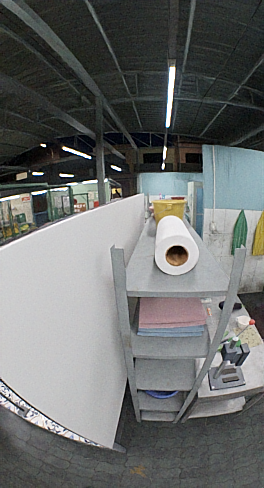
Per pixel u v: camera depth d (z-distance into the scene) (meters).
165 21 0.920
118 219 0.677
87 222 0.377
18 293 0.163
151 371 0.770
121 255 0.438
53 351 0.212
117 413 0.515
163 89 3.034
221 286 0.455
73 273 0.308
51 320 0.223
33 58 1.466
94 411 0.304
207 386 0.722
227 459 0.383
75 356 0.278
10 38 0.728
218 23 0.733
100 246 0.466
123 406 0.979
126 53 1.763
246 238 2.407
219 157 2.184
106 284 0.513
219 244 2.580
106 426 0.358
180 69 2.152
